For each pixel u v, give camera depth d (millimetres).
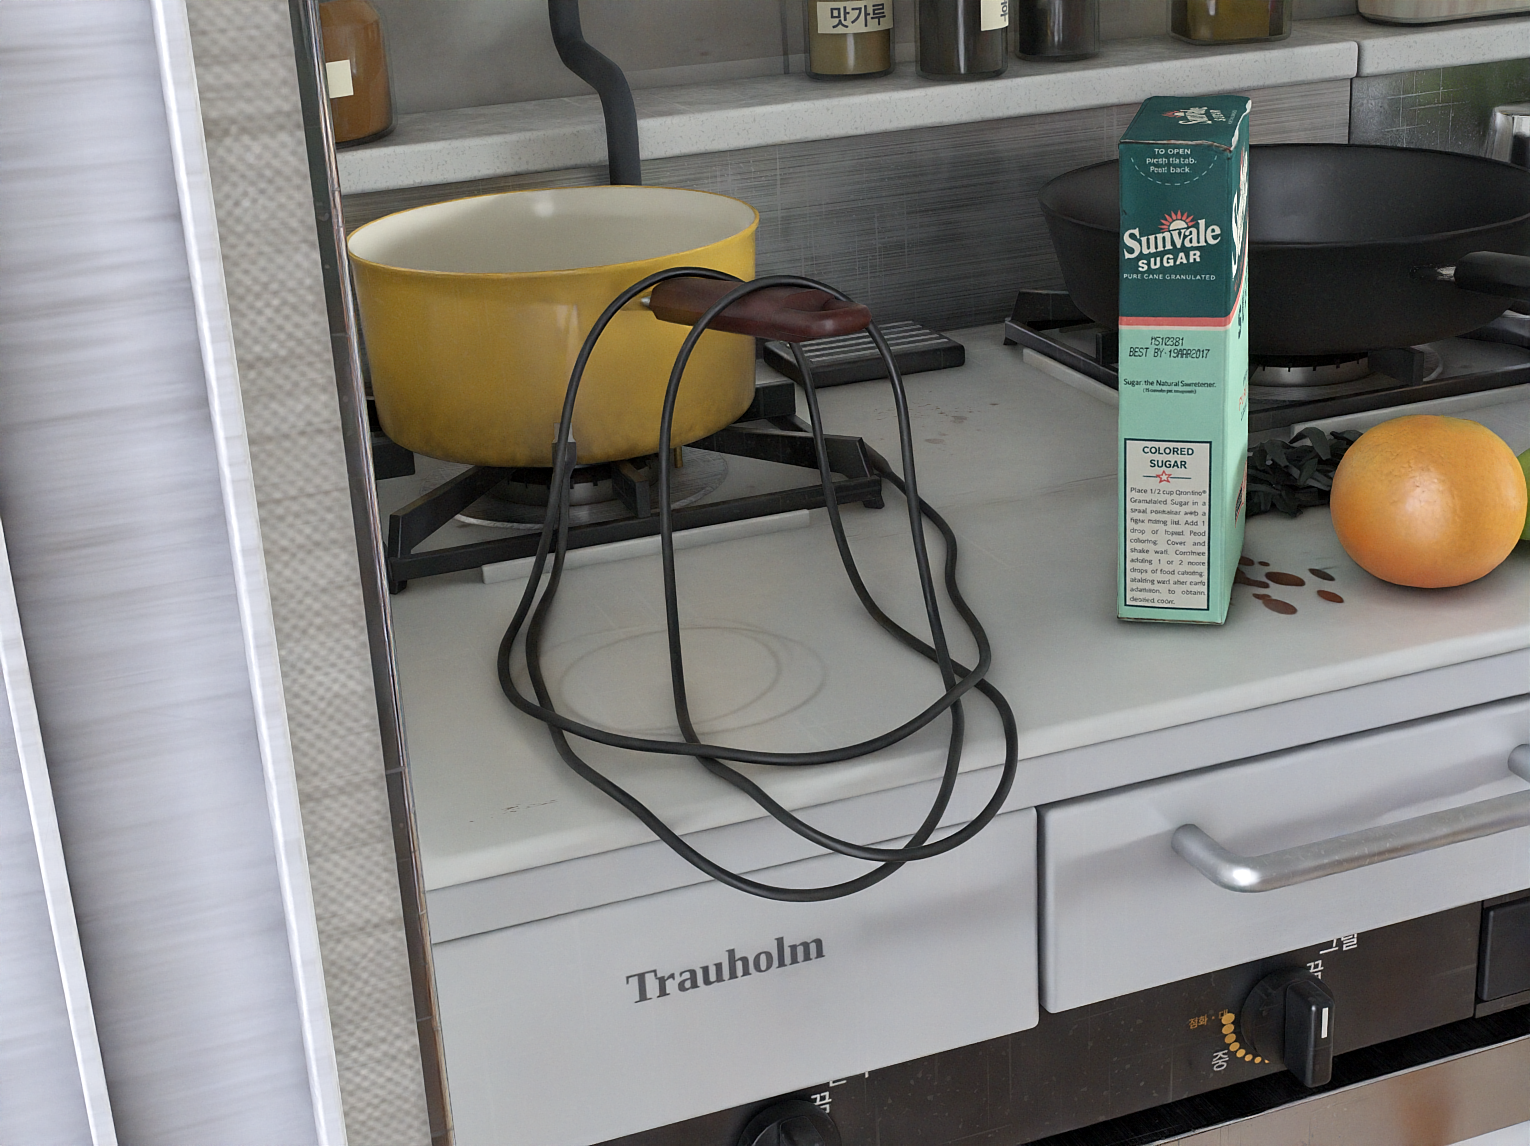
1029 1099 780
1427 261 973
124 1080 394
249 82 390
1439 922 826
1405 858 790
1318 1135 830
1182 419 759
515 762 711
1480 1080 852
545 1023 683
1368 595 809
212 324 345
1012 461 979
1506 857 808
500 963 671
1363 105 1300
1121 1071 792
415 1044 464
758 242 1189
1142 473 770
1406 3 1308
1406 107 1312
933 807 687
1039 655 772
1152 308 748
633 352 888
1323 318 985
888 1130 762
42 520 357
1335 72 1277
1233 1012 802
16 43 333
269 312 404
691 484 966
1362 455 796
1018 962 744
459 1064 677
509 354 880
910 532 898
